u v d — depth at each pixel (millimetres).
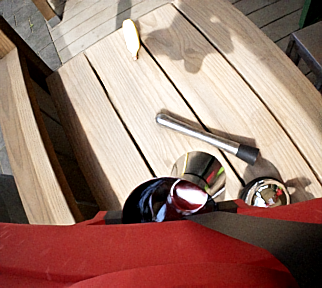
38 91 659
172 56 573
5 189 707
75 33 1823
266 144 479
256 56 540
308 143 464
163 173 495
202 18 596
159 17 619
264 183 408
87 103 573
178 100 536
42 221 389
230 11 591
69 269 55
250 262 53
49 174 413
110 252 65
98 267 56
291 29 1530
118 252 65
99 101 568
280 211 81
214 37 572
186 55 568
